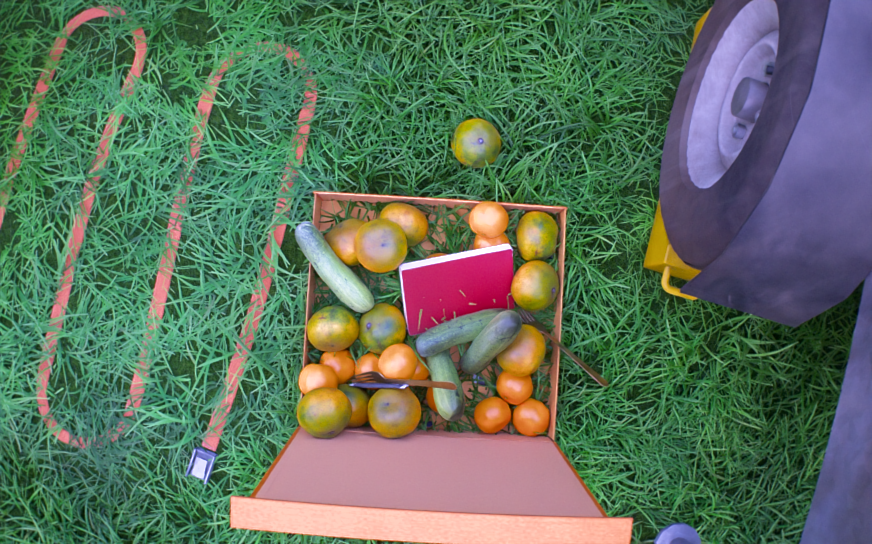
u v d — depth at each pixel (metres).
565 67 1.094
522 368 0.979
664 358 1.072
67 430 1.064
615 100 1.107
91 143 1.100
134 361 1.076
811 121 0.587
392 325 1.006
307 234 0.977
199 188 1.079
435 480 0.805
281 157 1.091
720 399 1.064
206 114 1.100
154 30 1.102
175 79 1.107
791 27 0.681
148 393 1.066
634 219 1.092
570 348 1.055
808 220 0.636
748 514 1.048
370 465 0.847
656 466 1.045
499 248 1.024
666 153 1.043
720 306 1.078
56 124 1.099
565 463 0.897
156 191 1.089
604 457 1.012
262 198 1.093
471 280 1.026
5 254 1.086
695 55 1.011
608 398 1.060
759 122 0.721
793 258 0.674
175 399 1.068
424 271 0.998
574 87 1.086
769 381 1.068
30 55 1.102
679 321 1.079
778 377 1.054
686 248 0.873
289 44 1.107
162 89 1.092
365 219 1.090
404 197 1.028
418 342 0.997
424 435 1.003
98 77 1.105
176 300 1.076
